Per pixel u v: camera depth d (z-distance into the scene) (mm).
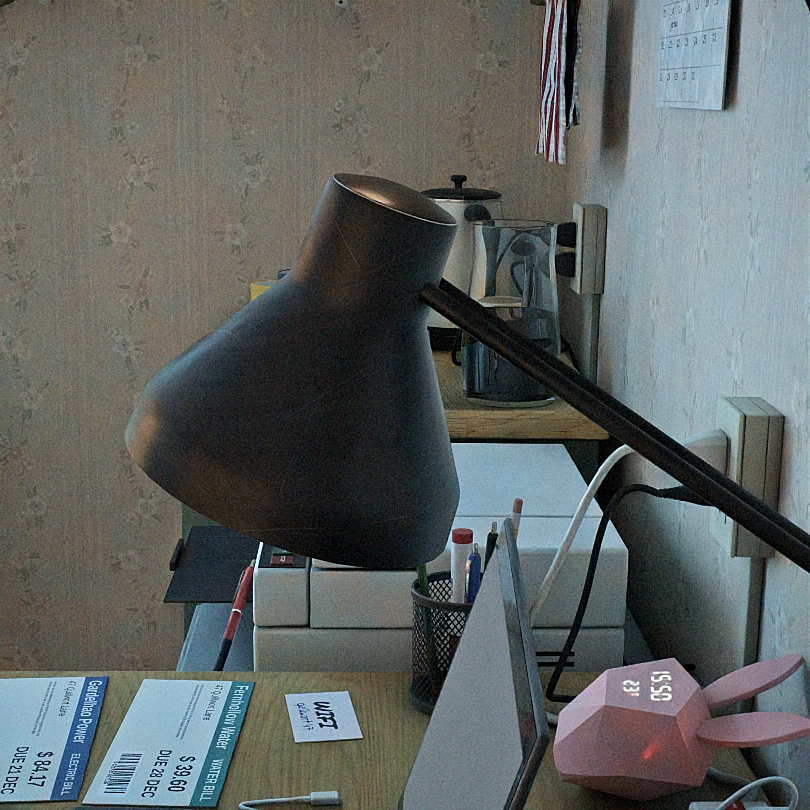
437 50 2192
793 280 1059
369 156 2223
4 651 2379
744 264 1194
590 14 2008
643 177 1624
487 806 657
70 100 2192
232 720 1125
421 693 1145
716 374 1285
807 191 1027
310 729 1112
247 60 2187
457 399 1725
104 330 2269
